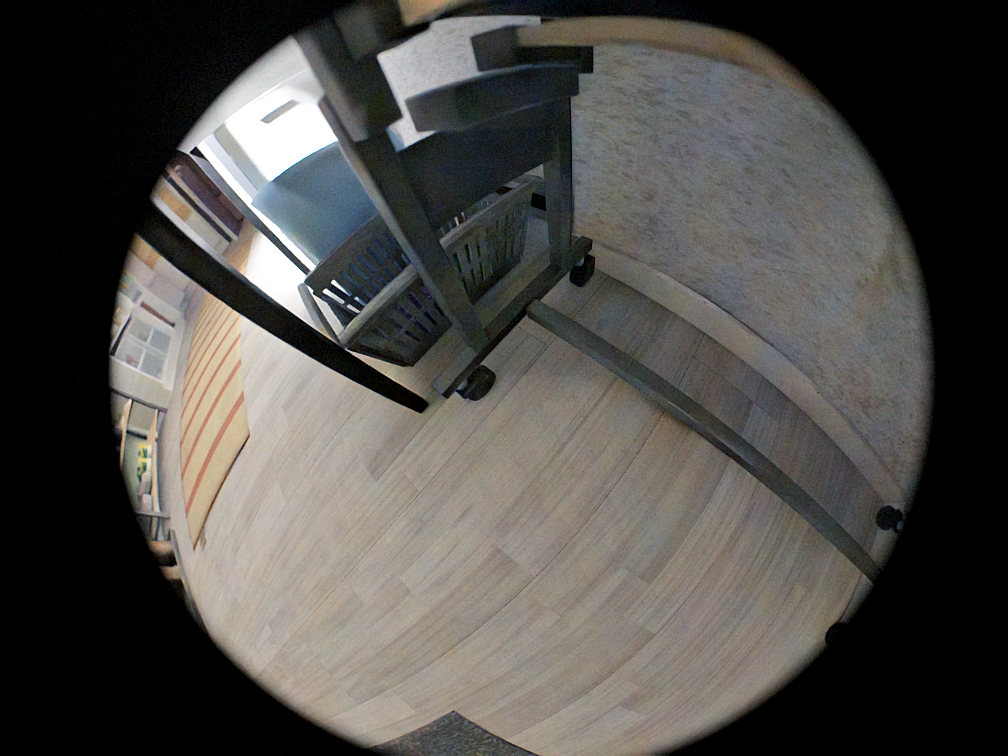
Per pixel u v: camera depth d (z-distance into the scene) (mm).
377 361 405
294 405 399
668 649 175
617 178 255
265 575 256
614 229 331
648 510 264
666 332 354
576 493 287
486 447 325
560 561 255
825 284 146
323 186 247
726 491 252
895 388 103
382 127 60
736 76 71
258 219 290
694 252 266
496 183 154
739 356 316
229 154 183
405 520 296
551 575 249
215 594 211
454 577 259
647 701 136
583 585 238
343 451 347
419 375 381
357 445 348
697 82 99
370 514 303
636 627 201
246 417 410
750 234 189
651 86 129
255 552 277
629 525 261
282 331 134
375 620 232
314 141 323
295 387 416
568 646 203
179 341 809
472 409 348
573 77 84
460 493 304
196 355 633
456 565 266
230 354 530
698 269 281
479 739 121
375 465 332
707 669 141
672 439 294
